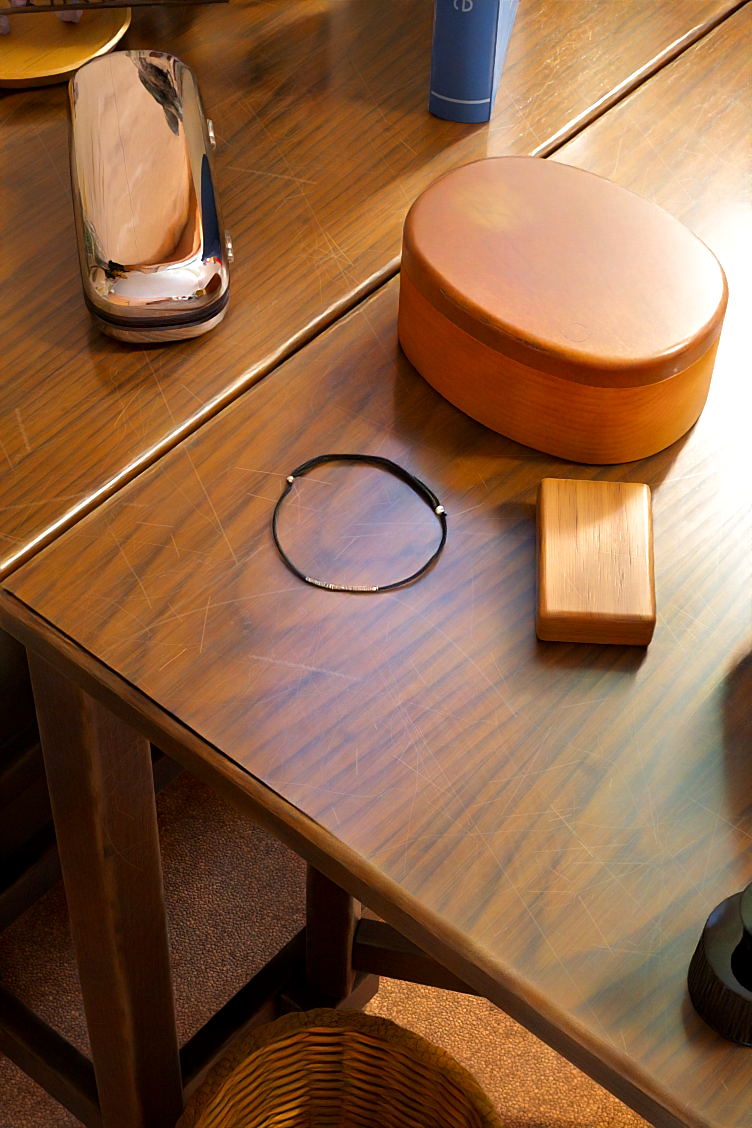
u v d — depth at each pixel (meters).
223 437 0.812
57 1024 1.483
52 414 0.817
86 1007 1.151
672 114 0.947
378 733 0.725
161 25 0.979
